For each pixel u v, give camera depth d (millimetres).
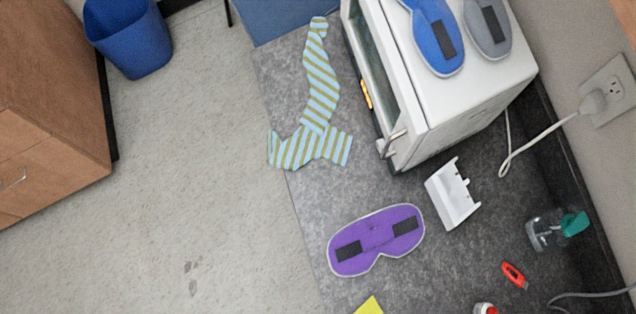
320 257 756
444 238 764
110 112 1661
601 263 672
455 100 575
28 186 1291
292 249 1546
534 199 782
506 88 584
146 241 1548
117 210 1577
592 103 584
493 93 580
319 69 846
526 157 804
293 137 808
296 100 833
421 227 752
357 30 764
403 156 662
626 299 636
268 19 1276
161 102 1693
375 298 738
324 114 821
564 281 741
